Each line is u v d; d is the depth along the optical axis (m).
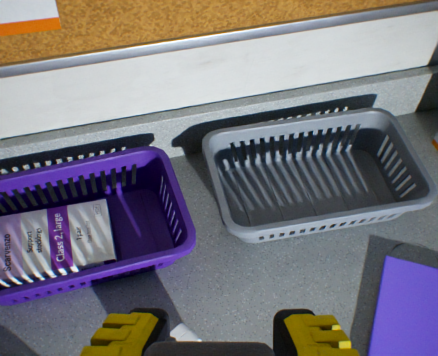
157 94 0.737
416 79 0.819
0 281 0.672
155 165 0.751
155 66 0.695
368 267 0.718
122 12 0.604
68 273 0.692
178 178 0.803
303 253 0.730
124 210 0.766
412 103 0.867
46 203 0.756
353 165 0.820
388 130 0.785
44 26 0.592
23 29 0.589
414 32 0.763
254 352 0.097
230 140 0.773
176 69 0.708
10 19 0.575
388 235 0.748
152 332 0.178
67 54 0.630
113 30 0.620
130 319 0.182
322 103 0.810
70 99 0.705
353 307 0.684
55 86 0.681
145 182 0.777
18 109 0.696
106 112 0.741
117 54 0.642
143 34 0.635
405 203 0.691
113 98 0.722
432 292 0.687
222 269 0.714
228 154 0.791
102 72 0.681
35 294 0.688
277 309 0.681
